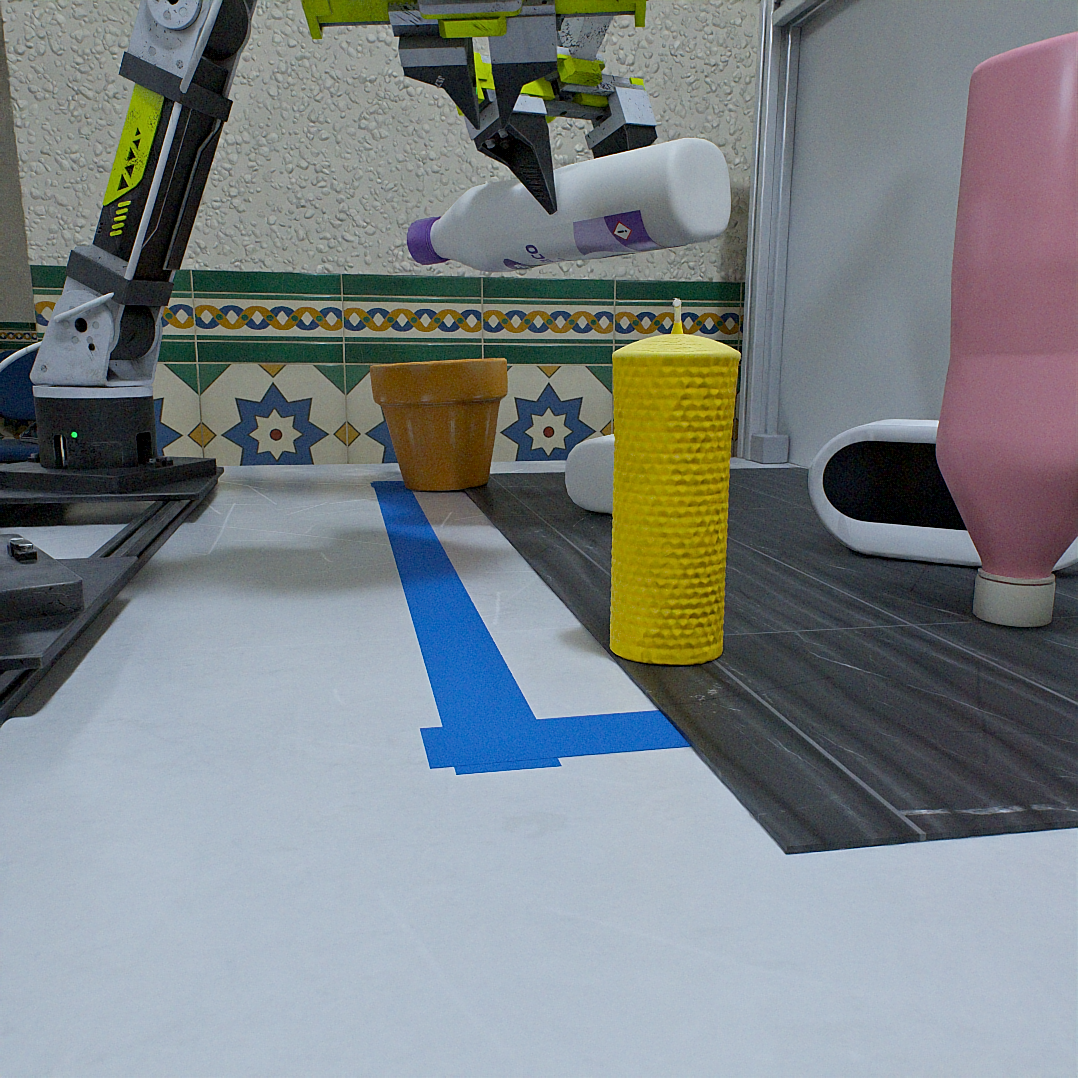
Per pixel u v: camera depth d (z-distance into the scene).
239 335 1.366
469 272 1.411
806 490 1.009
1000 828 0.297
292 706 0.399
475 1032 0.210
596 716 0.389
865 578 0.619
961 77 0.914
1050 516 0.485
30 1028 0.212
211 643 0.484
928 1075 0.200
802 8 1.146
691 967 0.233
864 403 1.092
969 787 0.324
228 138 1.317
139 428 0.850
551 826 0.300
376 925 0.249
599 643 0.487
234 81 1.306
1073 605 0.557
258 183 1.335
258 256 1.352
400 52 0.550
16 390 4.506
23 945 0.241
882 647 0.475
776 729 0.371
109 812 0.309
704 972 0.231
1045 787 0.325
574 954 0.237
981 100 0.482
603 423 1.494
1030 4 0.825
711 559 0.440
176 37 0.752
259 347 1.375
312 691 0.417
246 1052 0.205
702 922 0.251
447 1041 0.208
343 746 0.359
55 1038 0.209
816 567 0.649
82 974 0.230
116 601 0.564
